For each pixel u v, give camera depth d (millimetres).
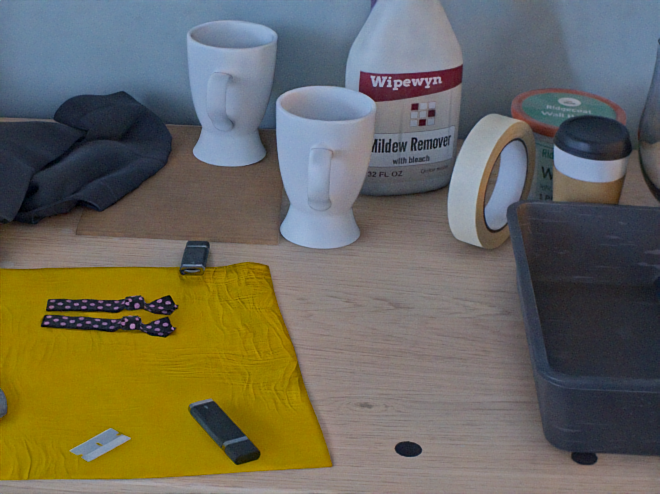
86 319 1207
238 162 1458
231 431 1062
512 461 1047
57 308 1222
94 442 1063
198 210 1377
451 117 1395
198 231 1341
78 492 1036
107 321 1205
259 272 1276
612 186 1274
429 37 1356
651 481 1024
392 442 1068
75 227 1354
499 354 1171
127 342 1183
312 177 1251
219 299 1242
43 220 1366
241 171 1450
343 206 1313
